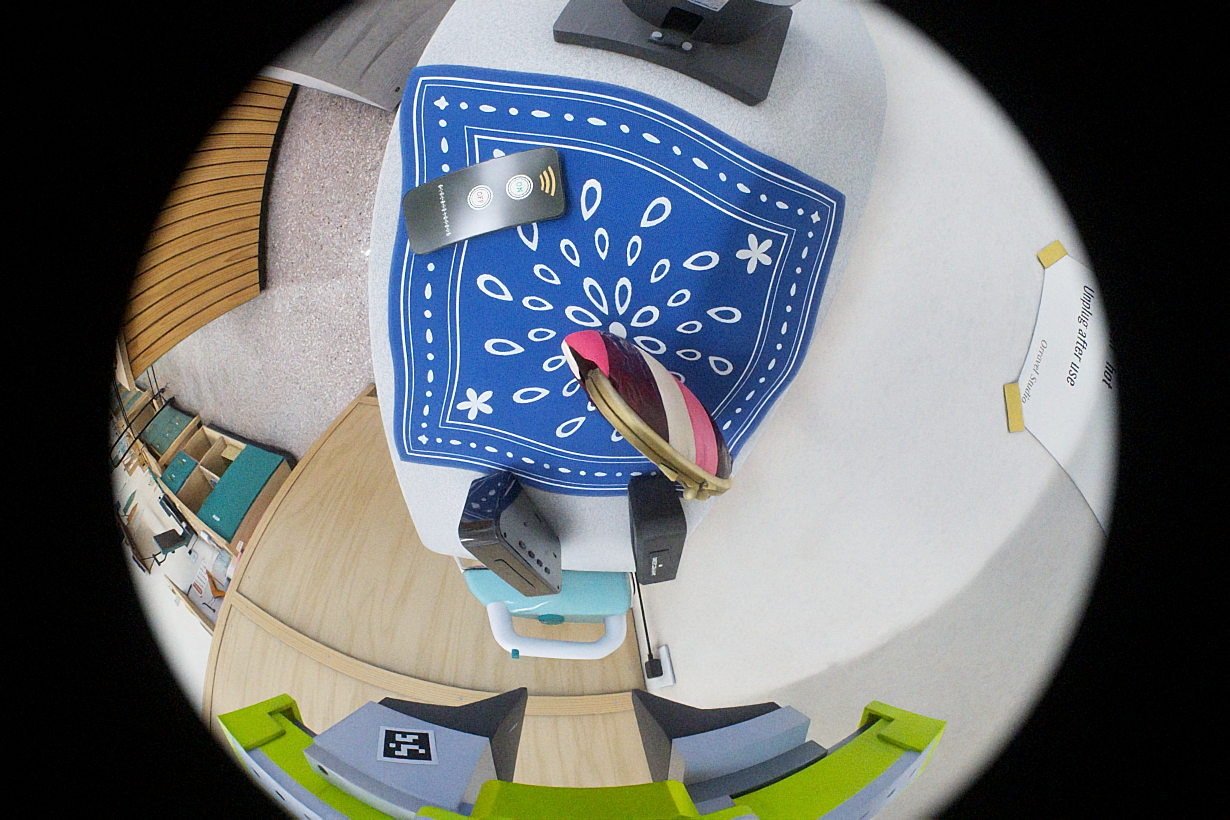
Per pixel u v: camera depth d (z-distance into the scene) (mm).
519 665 457
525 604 370
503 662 451
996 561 56
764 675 233
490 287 165
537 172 117
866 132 85
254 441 1004
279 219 410
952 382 116
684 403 160
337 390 995
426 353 183
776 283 182
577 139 113
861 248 194
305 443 1123
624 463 274
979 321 83
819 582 217
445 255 145
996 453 75
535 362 202
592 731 370
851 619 166
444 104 77
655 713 64
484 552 206
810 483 262
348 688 245
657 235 158
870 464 194
